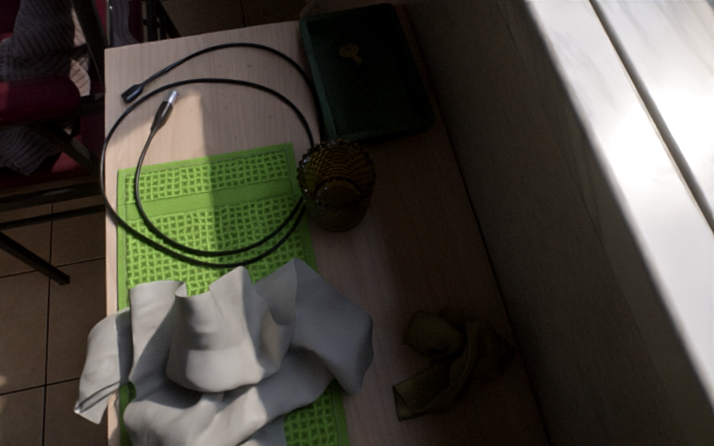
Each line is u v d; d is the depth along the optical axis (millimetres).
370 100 526
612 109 220
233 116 521
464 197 486
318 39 559
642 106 222
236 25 1629
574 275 316
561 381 362
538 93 249
